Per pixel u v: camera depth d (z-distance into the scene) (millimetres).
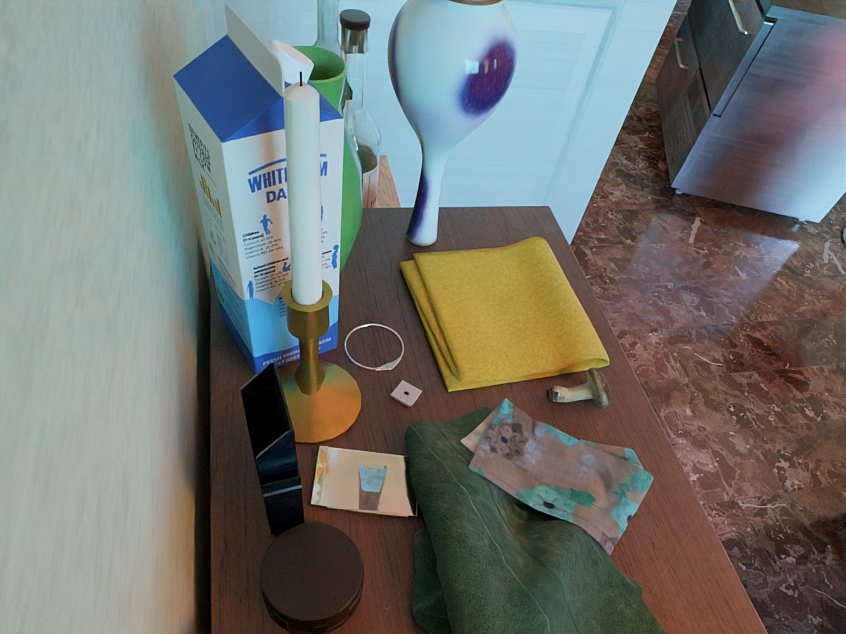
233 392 506
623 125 2576
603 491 484
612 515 471
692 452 1576
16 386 173
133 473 291
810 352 1875
